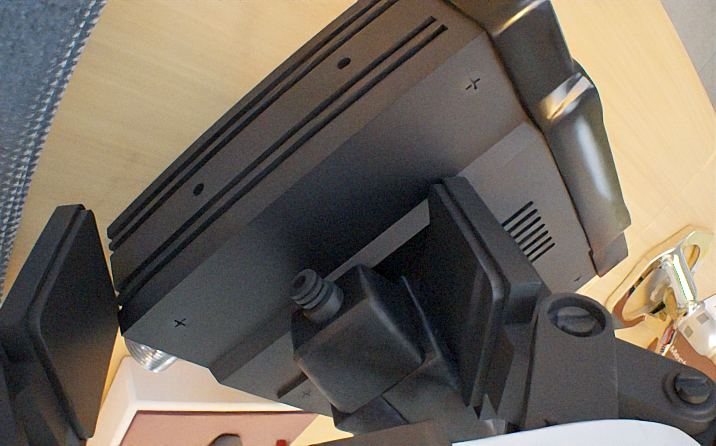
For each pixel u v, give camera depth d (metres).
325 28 0.115
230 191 0.108
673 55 0.167
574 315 0.079
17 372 0.073
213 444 0.181
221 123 0.121
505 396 0.086
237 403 0.177
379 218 0.114
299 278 0.103
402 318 0.104
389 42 0.102
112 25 0.096
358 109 0.098
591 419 0.061
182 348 0.119
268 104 0.116
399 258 0.120
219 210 0.108
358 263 0.119
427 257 0.119
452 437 0.104
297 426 0.198
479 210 0.100
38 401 0.073
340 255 0.118
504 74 0.099
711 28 1.542
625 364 0.076
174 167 0.124
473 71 0.096
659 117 0.190
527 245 0.140
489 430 0.103
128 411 0.156
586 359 0.070
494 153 0.112
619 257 0.172
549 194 0.126
